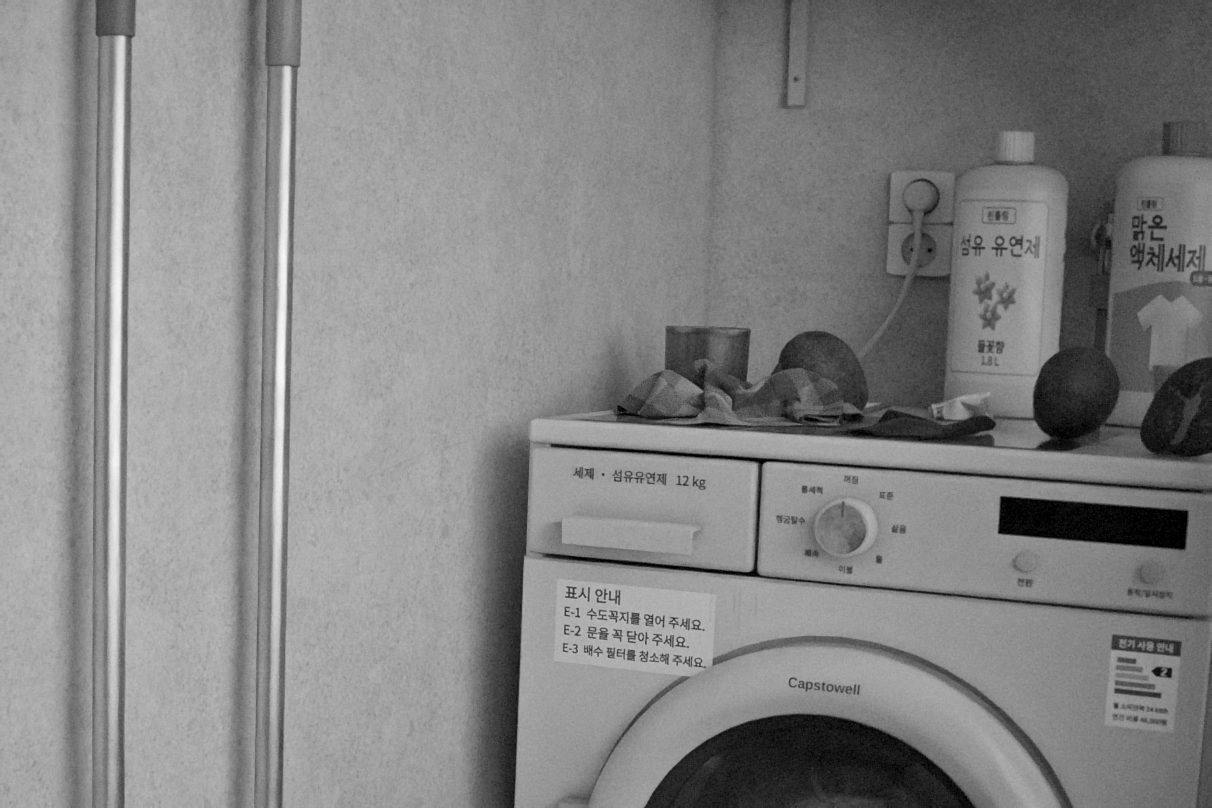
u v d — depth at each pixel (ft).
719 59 7.886
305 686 5.632
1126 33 7.152
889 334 7.714
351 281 5.627
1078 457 5.458
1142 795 5.491
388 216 5.769
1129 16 7.139
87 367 4.641
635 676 6.165
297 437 5.464
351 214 5.591
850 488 5.762
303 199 5.368
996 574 5.595
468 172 6.167
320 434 5.566
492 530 6.555
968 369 6.963
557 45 6.625
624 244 7.265
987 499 5.581
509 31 6.313
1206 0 7.006
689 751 5.971
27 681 4.568
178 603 5.057
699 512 5.988
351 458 5.726
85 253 4.590
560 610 6.253
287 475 5.165
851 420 6.430
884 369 7.741
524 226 6.540
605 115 7.013
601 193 7.046
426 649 6.239
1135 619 5.442
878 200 7.665
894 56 7.562
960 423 5.905
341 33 5.448
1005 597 5.596
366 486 5.815
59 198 4.488
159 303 4.857
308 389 5.488
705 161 7.888
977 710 5.602
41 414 4.515
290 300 5.092
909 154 7.586
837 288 7.786
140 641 4.932
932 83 7.508
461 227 6.162
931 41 7.488
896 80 7.571
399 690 6.113
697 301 7.951
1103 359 5.783
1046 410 5.847
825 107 7.714
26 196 4.390
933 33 7.481
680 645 6.081
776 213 7.861
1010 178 6.796
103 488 4.550
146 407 4.856
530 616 6.305
